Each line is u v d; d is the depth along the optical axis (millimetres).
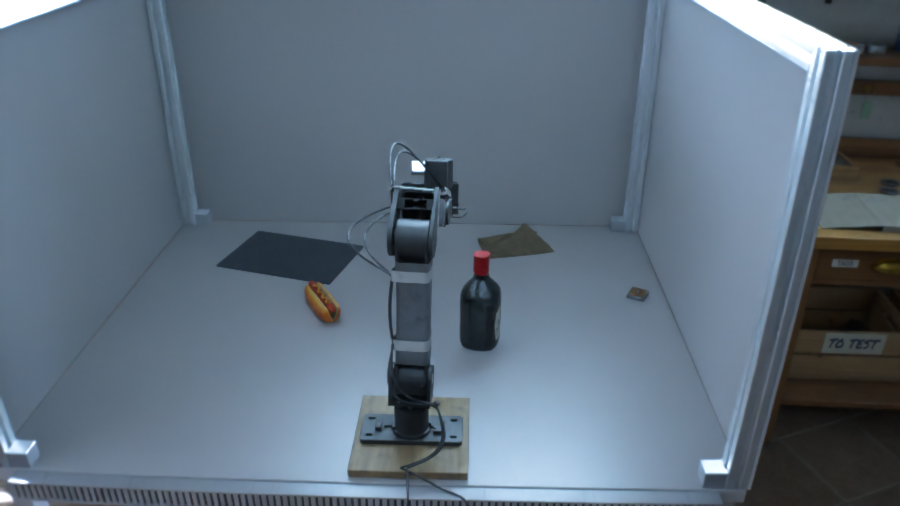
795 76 1126
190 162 2194
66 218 1587
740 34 1366
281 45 2032
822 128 999
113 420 1450
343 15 1990
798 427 2502
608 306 1841
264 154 2180
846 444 2424
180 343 1690
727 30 1438
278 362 1628
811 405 2369
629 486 1303
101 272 1748
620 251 2105
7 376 1382
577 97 2074
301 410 1485
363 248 2115
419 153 2165
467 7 1971
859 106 2546
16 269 1408
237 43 2032
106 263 1772
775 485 2264
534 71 2045
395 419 1376
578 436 1420
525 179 2192
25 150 1430
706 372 1541
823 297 2643
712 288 1514
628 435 1422
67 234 1593
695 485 1304
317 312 1764
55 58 1526
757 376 1180
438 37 2010
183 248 2112
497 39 2008
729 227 1418
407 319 1317
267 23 2005
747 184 1326
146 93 1972
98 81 1711
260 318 1786
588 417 1469
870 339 2377
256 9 1989
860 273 2120
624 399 1519
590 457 1369
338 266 2013
